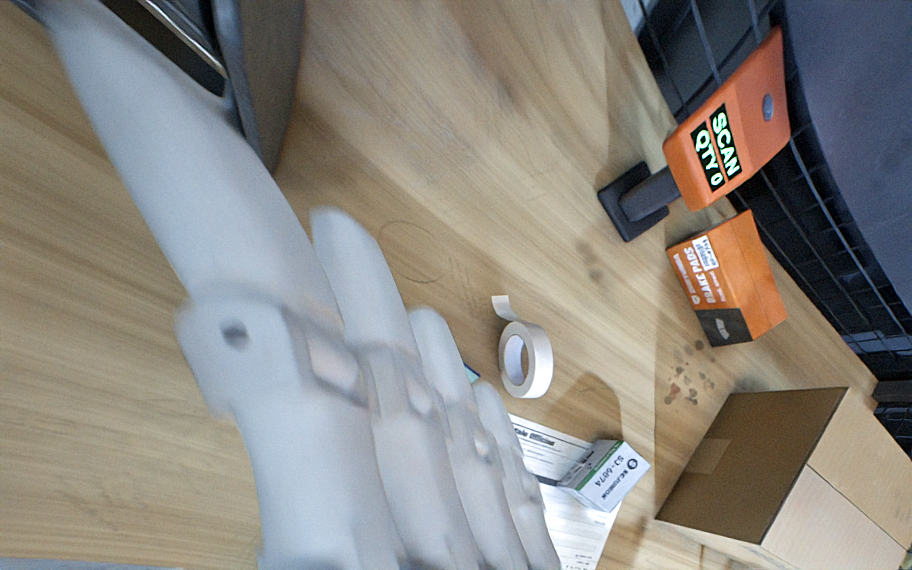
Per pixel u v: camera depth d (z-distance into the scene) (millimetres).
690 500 706
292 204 435
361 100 457
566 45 544
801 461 611
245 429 60
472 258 516
